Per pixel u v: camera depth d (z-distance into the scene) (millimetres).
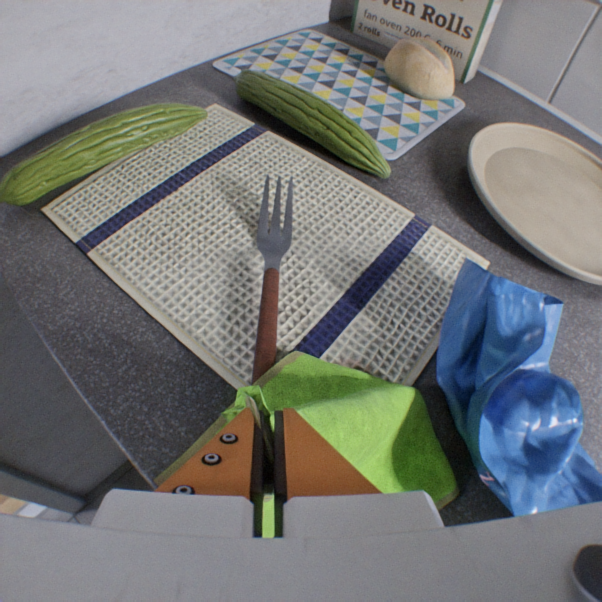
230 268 285
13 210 306
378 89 438
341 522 53
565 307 294
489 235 328
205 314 263
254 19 462
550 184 370
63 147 294
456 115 431
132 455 214
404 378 249
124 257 283
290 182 303
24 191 291
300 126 359
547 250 318
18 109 327
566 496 198
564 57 423
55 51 318
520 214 339
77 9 307
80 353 244
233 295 273
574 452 221
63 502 859
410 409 220
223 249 293
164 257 286
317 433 84
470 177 345
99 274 278
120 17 342
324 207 324
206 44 440
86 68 353
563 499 196
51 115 358
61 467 796
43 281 271
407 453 220
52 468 770
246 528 52
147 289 270
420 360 257
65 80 345
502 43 469
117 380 237
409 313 276
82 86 363
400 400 204
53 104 352
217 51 458
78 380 235
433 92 416
